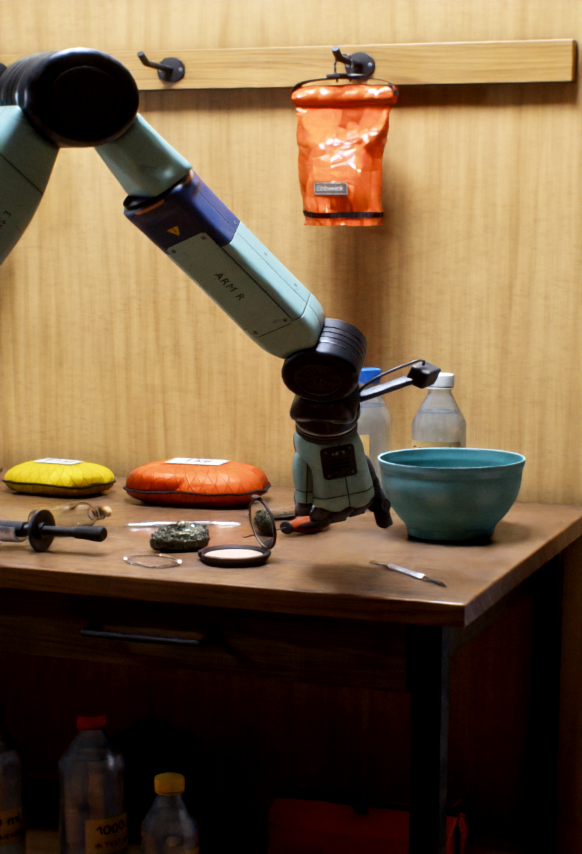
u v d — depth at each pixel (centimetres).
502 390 224.9
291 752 243.3
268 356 235.3
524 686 230.1
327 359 166.5
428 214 224.6
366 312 229.5
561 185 218.1
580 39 214.6
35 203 152.2
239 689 244.6
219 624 182.8
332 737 240.8
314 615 175.3
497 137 220.0
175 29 232.5
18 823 209.5
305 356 166.7
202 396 239.5
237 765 246.6
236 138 232.0
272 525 186.6
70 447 247.8
